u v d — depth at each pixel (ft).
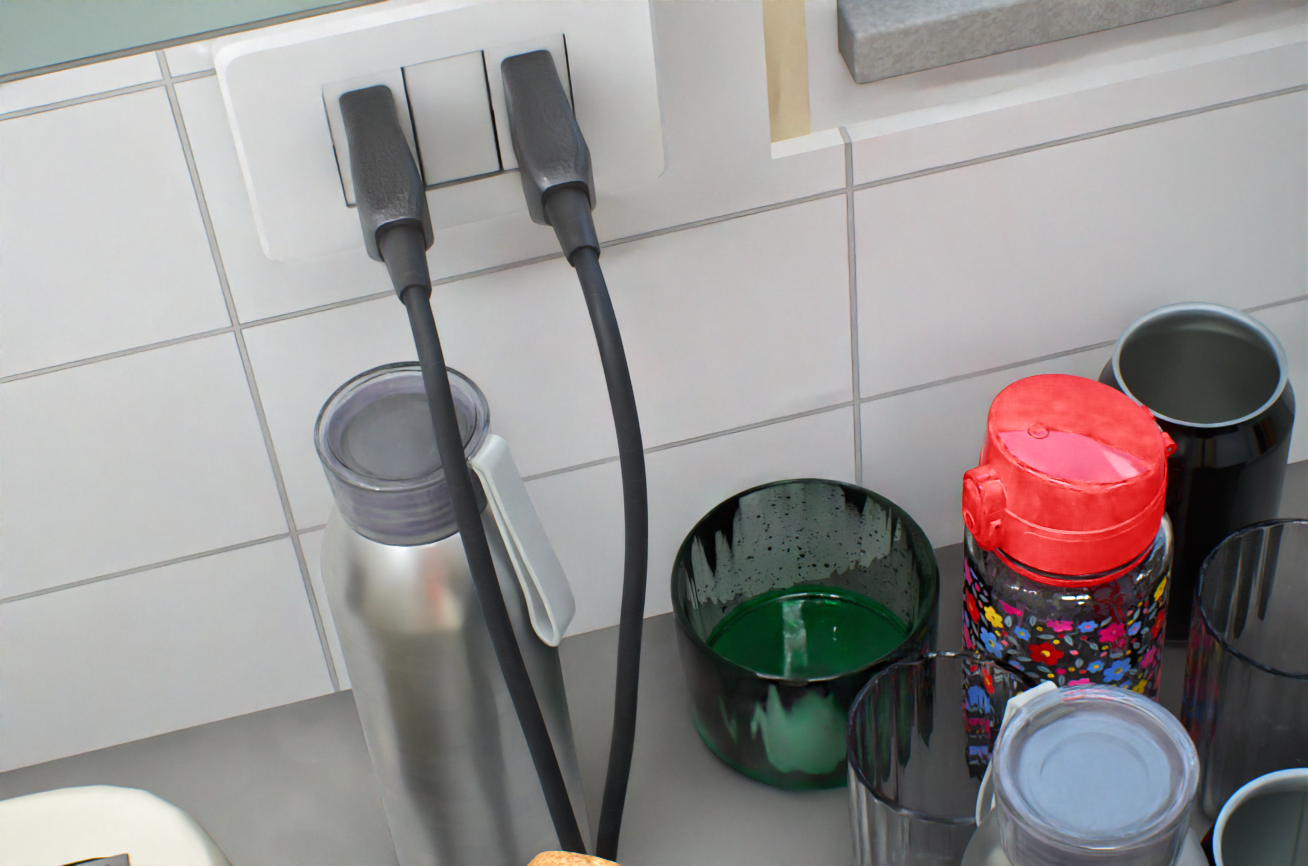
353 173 2.255
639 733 3.033
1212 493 2.809
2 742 3.039
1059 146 2.751
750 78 2.586
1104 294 2.932
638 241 2.708
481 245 2.661
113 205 2.514
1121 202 2.833
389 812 2.739
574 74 2.341
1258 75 2.745
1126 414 2.607
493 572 2.230
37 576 2.855
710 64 2.562
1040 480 2.530
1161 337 2.936
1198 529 2.855
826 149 2.677
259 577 2.939
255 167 2.332
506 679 2.297
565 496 2.962
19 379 2.645
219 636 2.995
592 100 2.367
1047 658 2.689
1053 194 2.800
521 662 2.290
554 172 2.241
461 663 2.476
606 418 2.886
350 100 2.289
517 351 2.781
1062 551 2.582
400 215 2.227
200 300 2.626
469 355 2.768
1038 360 2.985
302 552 2.927
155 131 2.463
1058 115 2.719
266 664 3.049
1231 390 2.977
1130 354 2.936
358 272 2.648
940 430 3.032
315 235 2.405
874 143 2.687
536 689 2.577
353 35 2.254
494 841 2.694
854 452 3.024
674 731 3.031
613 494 2.979
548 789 2.376
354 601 2.447
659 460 2.956
